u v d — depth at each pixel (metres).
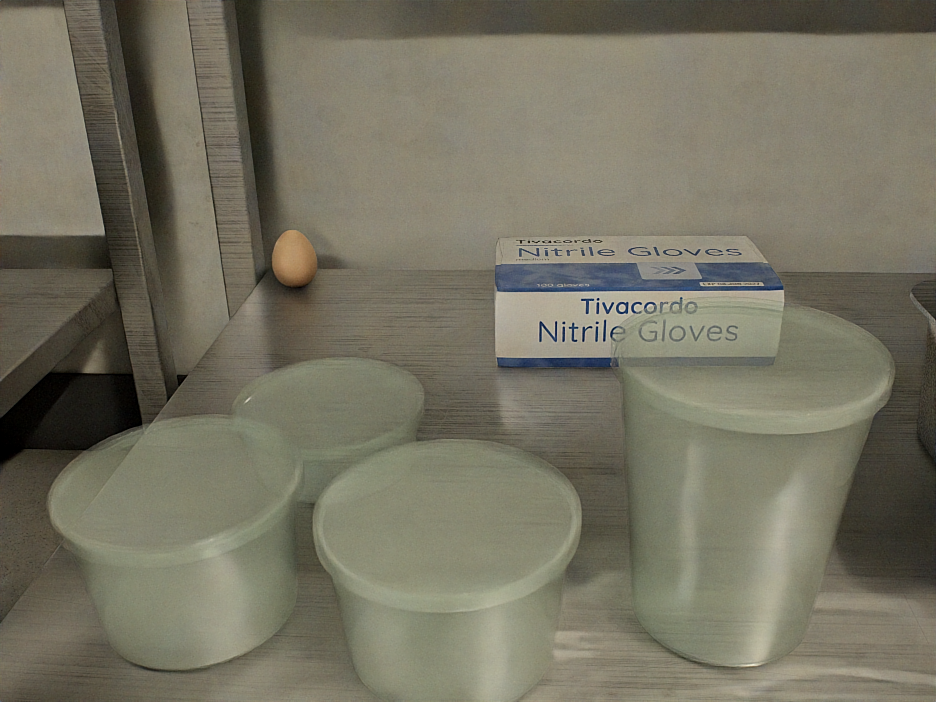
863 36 0.828
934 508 0.532
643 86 0.862
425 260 0.953
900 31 0.824
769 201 0.899
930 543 0.502
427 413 0.649
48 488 1.009
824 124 0.864
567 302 0.685
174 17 0.867
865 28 0.825
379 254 0.954
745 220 0.909
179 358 1.023
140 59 0.886
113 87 0.824
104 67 0.815
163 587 0.485
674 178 0.897
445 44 0.860
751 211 0.905
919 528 0.515
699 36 0.840
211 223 0.953
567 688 0.416
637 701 0.408
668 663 0.428
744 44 0.839
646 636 0.445
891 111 0.854
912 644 0.433
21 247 0.980
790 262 0.924
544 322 0.692
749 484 0.560
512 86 0.872
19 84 0.905
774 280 0.685
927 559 0.490
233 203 0.861
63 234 0.970
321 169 0.920
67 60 0.892
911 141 0.864
